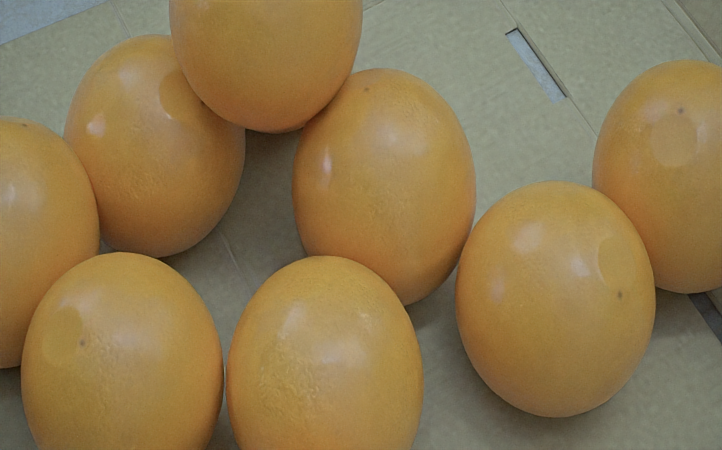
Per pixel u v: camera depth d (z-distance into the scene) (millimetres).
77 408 492
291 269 526
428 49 680
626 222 536
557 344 517
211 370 517
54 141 547
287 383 496
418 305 601
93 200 556
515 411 573
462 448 564
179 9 527
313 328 500
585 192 538
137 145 558
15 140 535
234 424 518
